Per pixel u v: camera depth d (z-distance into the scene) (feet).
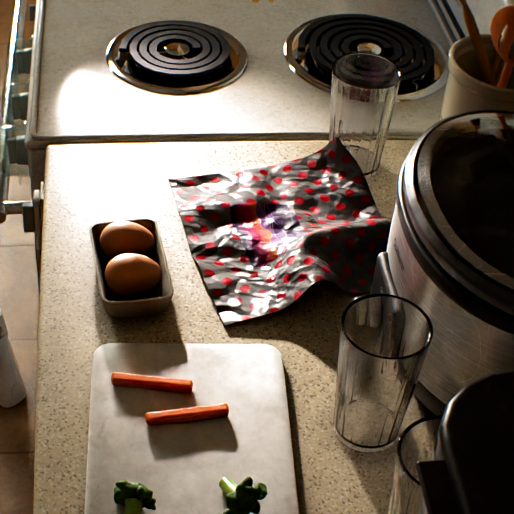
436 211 3.192
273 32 5.131
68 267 3.865
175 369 3.495
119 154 4.361
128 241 3.790
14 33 5.957
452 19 5.178
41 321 3.668
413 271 3.247
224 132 4.491
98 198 4.153
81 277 3.830
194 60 4.833
